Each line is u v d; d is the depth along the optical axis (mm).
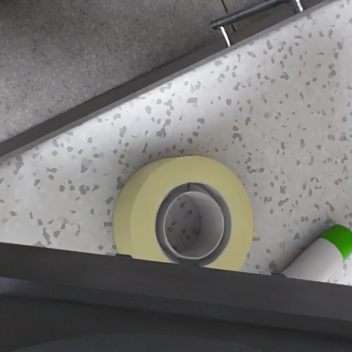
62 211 293
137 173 303
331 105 350
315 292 147
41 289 134
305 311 135
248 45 332
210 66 323
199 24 1348
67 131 296
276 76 337
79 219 296
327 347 126
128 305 133
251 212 308
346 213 353
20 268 141
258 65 333
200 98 320
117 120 303
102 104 911
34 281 135
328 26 350
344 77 354
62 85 1235
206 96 321
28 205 287
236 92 328
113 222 301
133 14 1292
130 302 133
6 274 137
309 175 344
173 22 1325
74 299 133
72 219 295
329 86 350
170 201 294
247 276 152
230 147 326
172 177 292
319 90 347
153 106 310
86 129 298
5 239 283
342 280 351
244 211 306
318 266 327
